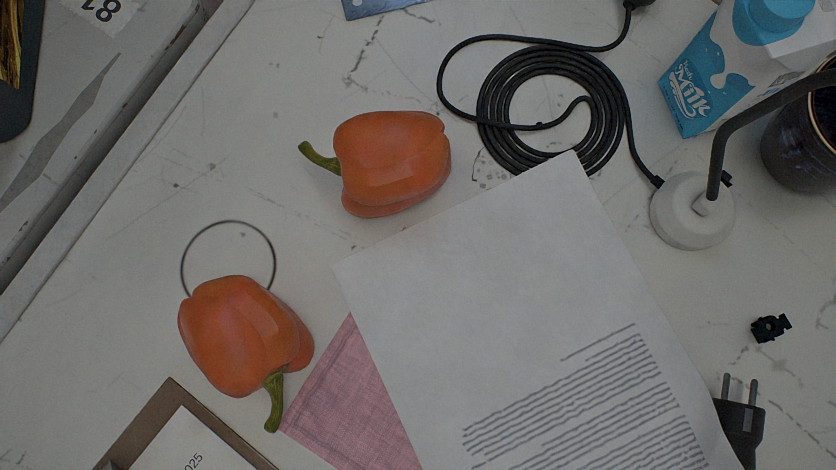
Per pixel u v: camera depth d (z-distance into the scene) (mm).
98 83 493
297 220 478
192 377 454
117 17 505
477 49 506
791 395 444
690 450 429
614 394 445
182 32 508
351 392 448
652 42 505
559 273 464
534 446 437
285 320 403
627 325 455
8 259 468
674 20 509
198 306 395
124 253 475
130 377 455
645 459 435
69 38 502
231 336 386
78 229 474
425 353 453
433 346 454
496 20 512
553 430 440
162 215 481
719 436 412
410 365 451
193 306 397
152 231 479
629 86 497
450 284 463
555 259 467
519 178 478
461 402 445
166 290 468
